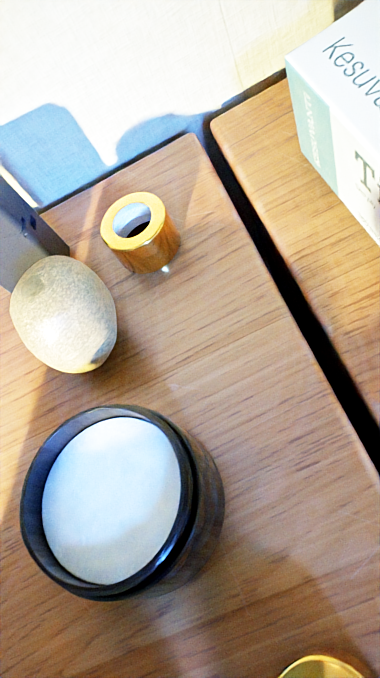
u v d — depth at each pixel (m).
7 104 0.253
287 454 0.194
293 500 0.187
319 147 0.219
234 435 0.204
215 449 0.204
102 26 0.237
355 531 0.176
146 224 0.263
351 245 0.219
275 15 0.259
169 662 0.180
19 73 0.243
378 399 0.191
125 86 0.264
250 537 0.187
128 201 0.244
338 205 0.229
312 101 0.198
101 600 0.165
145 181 0.275
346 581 0.171
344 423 0.192
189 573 0.179
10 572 0.213
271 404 0.203
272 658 0.170
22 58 0.238
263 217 0.242
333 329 0.207
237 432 0.204
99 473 0.185
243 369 0.213
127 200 0.245
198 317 0.231
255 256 0.234
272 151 0.254
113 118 0.276
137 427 0.187
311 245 0.226
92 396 0.233
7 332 0.266
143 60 0.256
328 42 0.198
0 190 0.222
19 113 0.258
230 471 0.198
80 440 0.192
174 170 0.271
